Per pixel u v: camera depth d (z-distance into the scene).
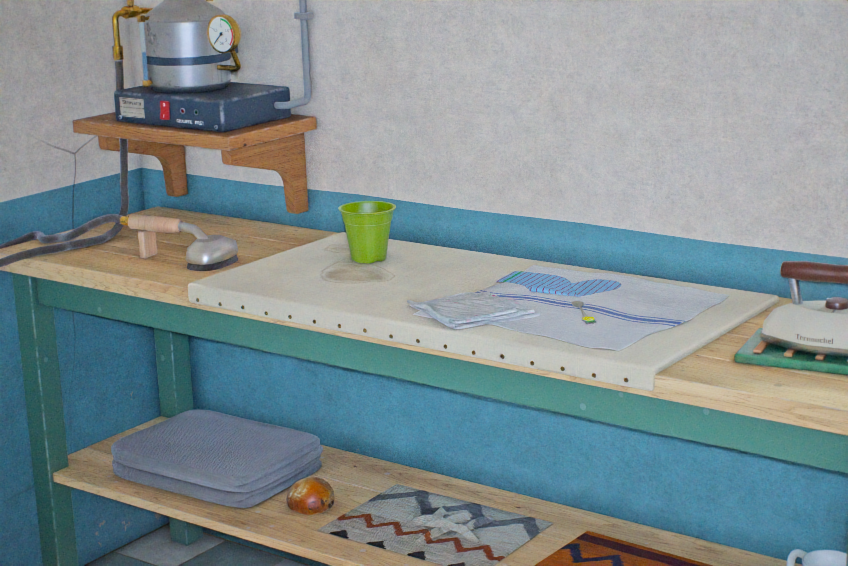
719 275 2.996
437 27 3.246
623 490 3.244
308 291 3.018
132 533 4.018
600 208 3.118
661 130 2.996
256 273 3.160
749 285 2.963
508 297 2.931
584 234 3.154
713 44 2.890
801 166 2.846
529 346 2.650
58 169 3.657
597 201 3.118
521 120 3.179
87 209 3.745
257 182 3.650
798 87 2.814
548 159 3.162
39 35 3.560
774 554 3.069
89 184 3.740
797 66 2.806
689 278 3.036
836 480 2.953
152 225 3.324
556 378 2.693
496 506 3.317
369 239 3.183
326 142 3.499
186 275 3.209
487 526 3.210
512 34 3.142
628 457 3.217
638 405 2.608
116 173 3.806
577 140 3.111
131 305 3.297
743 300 2.866
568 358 2.605
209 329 3.174
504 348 2.679
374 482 3.464
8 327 3.599
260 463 3.414
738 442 2.512
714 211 2.971
